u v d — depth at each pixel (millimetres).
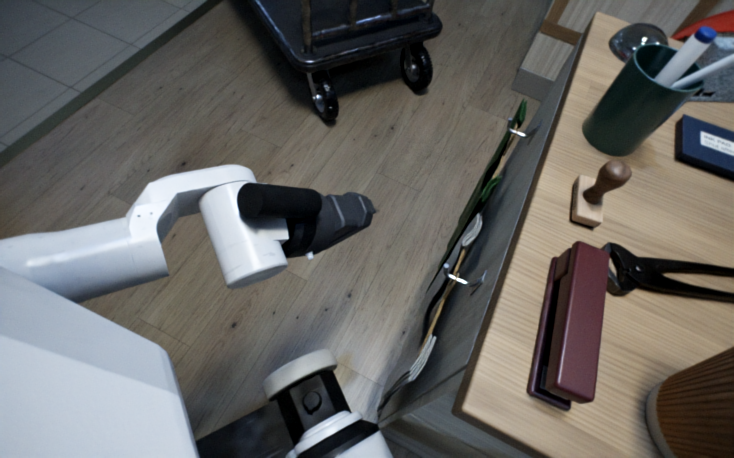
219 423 1074
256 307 1242
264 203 368
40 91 1577
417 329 656
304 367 981
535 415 300
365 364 1193
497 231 533
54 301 70
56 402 53
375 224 1440
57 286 319
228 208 393
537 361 314
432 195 1533
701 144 451
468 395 302
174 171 1459
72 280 325
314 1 1585
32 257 311
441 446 678
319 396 918
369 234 1417
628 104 395
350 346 1214
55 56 1679
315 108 1661
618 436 299
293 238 452
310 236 468
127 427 59
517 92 1891
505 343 325
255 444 914
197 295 1241
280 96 1707
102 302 1199
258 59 1807
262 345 1187
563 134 455
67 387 55
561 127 461
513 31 2136
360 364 1191
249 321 1218
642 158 450
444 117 1753
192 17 1899
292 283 1294
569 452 290
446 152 1651
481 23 2141
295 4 1561
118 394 60
